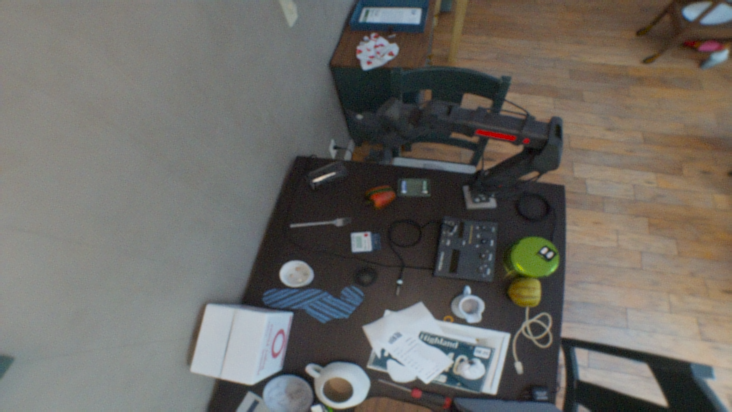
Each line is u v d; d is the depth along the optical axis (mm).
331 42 1288
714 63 1965
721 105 1889
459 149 1951
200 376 781
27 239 358
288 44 932
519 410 663
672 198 1662
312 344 866
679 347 1353
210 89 647
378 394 791
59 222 392
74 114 385
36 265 372
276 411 751
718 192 1646
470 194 984
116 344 510
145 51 466
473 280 853
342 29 1385
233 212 846
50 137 363
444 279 906
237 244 894
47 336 397
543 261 820
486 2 2589
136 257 537
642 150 1813
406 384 795
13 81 319
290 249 995
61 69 359
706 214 1601
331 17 1220
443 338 821
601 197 1718
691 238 1556
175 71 538
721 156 1738
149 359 593
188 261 688
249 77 778
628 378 1324
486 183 835
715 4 1670
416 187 1034
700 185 1675
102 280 471
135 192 514
